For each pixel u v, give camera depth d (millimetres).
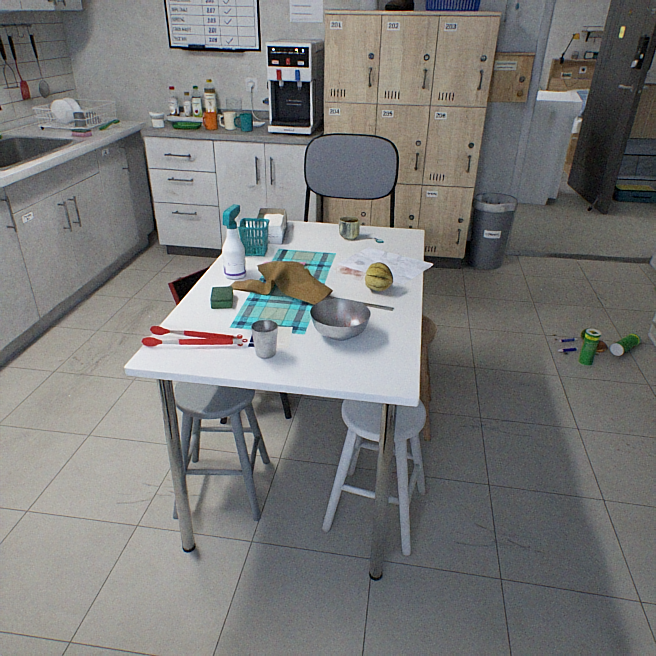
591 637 1619
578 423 2439
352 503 2026
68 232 3090
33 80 3586
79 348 2909
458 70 3236
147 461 2199
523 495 2074
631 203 5210
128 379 2675
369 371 1442
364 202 3690
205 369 1439
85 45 3873
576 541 1902
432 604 1693
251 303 1761
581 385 2686
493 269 3868
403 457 1722
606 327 3180
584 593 1737
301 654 1559
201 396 1825
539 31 3404
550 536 1917
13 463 2185
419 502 2035
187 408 1767
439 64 3236
